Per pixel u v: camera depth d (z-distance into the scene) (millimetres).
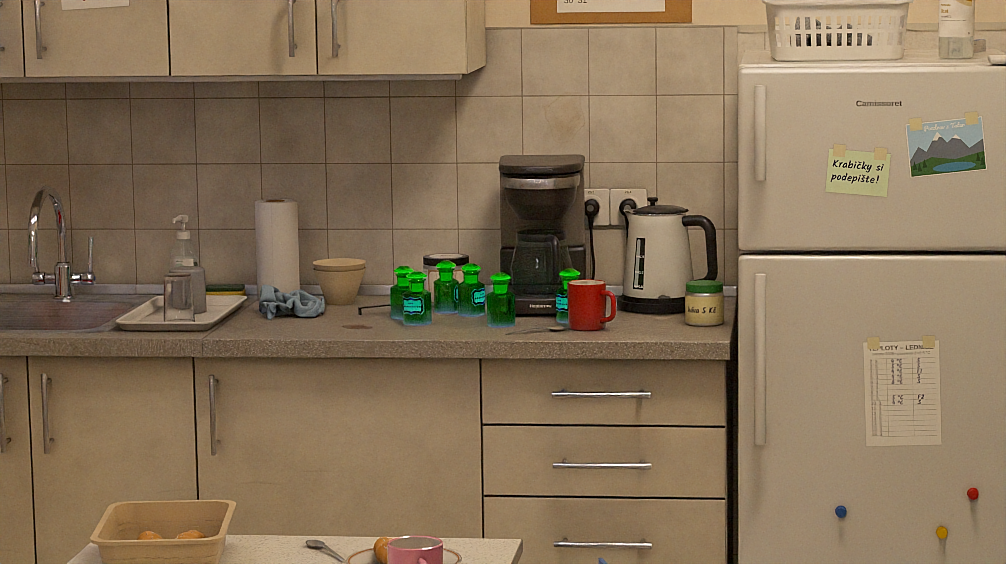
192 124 5634
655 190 5533
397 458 5105
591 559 5089
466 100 5553
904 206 4853
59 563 5225
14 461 5203
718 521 5046
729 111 5488
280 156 5622
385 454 5107
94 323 5581
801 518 4968
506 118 5549
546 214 5276
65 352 5112
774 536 4980
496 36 5524
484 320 5253
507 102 5543
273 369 5108
